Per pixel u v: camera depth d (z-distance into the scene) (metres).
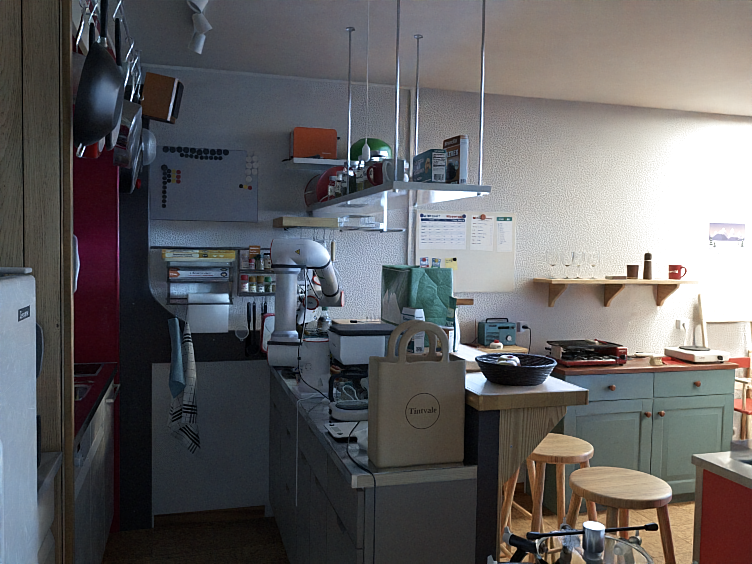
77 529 2.277
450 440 1.920
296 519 2.804
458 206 3.947
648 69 3.385
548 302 4.140
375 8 2.589
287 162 3.589
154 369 3.524
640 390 3.880
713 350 4.146
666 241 4.359
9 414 1.254
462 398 1.922
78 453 2.293
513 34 2.872
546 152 4.087
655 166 4.306
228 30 2.885
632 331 4.324
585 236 4.192
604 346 3.869
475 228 3.974
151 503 3.551
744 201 4.513
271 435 3.610
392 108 3.805
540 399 1.922
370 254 3.815
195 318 3.466
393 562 1.856
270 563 3.185
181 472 3.590
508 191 4.031
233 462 3.664
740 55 3.119
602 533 1.501
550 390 1.948
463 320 3.994
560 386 2.008
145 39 3.032
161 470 3.561
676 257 4.387
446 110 3.895
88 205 3.379
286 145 3.652
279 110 3.632
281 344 2.768
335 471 2.085
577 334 4.213
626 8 2.543
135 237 3.457
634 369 3.847
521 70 3.445
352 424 2.262
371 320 3.744
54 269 1.953
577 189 4.159
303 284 3.519
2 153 1.900
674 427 3.961
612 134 4.207
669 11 2.567
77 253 3.312
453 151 2.297
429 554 1.884
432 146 3.883
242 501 3.688
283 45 3.087
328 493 2.185
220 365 3.617
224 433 3.642
